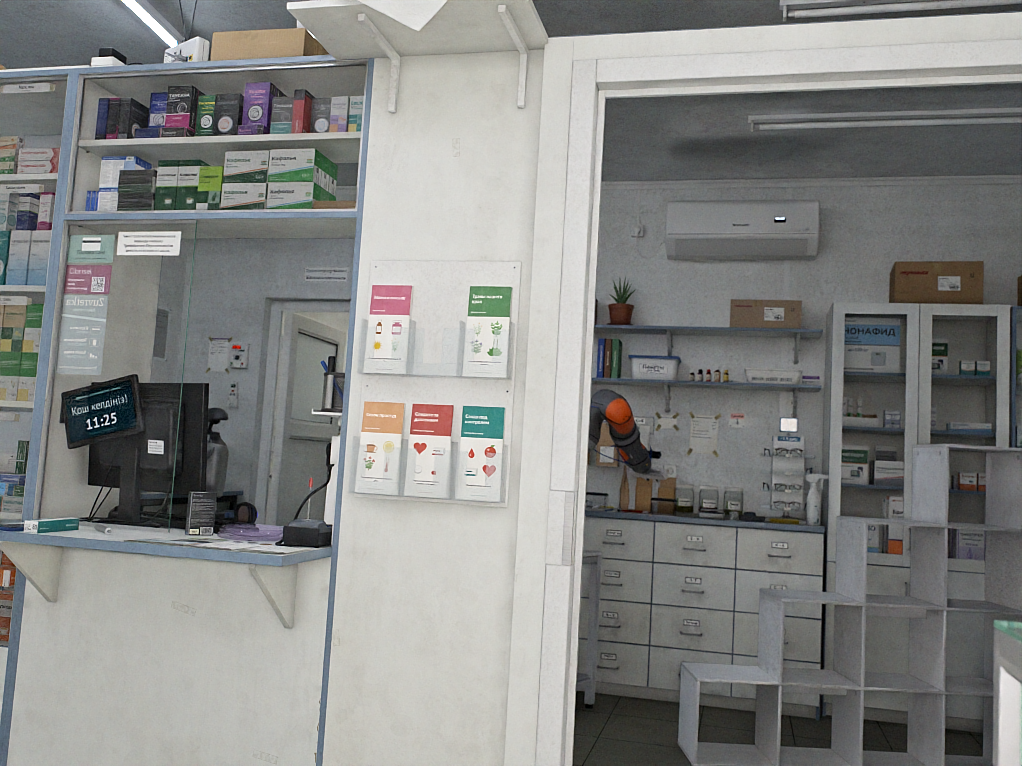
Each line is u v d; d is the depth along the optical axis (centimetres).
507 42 217.2
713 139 461.7
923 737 378.5
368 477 215.5
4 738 235.1
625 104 423.7
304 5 206.2
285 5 347.8
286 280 584.3
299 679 218.1
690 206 508.6
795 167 496.4
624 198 538.3
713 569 456.7
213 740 221.6
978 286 455.5
